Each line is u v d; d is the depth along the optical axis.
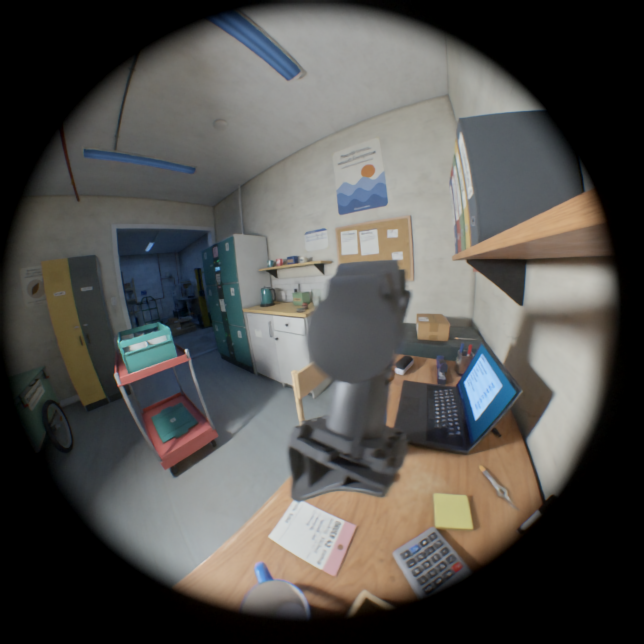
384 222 1.454
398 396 0.644
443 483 0.292
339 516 0.273
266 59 0.633
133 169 1.383
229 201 2.690
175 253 6.339
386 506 0.277
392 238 1.449
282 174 1.974
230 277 2.106
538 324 0.362
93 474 0.691
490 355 0.440
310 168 1.746
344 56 0.661
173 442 0.974
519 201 0.235
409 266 1.420
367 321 0.101
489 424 0.313
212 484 0.861
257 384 2.062
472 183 0.283
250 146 1.587
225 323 2.425
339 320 0.108
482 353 0.494
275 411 1.591
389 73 0.759
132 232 3.180
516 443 0.307
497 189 0.255
